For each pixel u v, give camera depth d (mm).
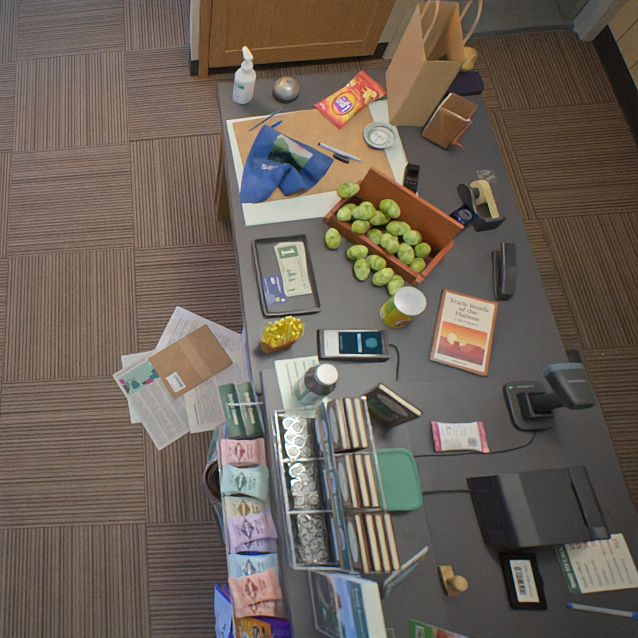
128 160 2647
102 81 2828
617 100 2539
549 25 2718
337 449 1012
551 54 2660
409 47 1502
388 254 1437
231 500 1302
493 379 1300
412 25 1490
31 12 3036
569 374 1119
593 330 2188
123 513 2095
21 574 2050
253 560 1226
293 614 1077
